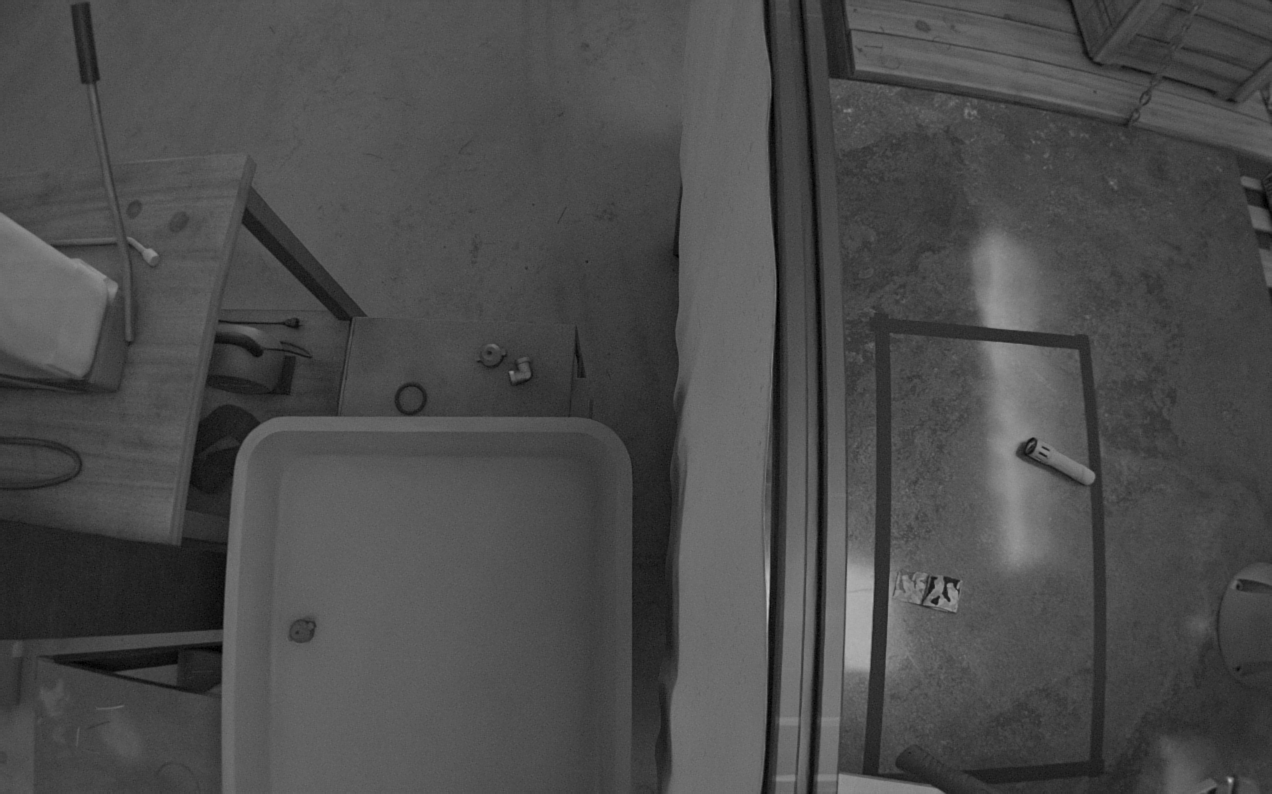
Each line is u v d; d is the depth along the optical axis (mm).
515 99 2158
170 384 1017
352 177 2097
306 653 829
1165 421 1165
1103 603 1093
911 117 1296
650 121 2139
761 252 367
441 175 2096
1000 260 1230
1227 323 1211
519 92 2164
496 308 2000
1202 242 1251
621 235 2050
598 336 1982
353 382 909
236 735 750
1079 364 1187
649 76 2179
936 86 1727
